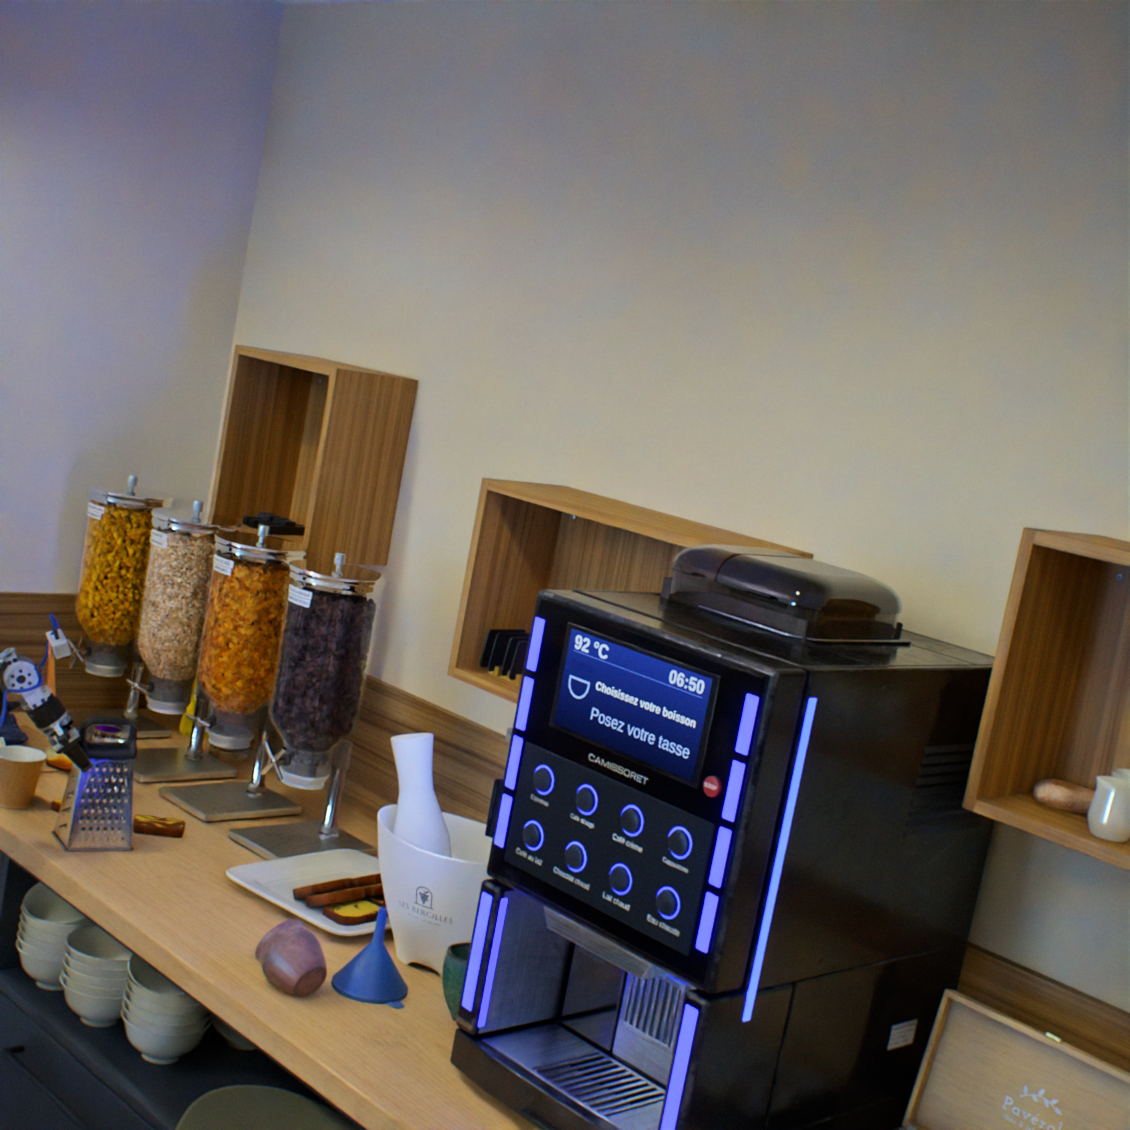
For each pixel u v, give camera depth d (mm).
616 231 2923
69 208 3434
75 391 3533
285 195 3644
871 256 2537
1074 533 2180
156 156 3541
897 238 2504
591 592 2208
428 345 3277
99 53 3404
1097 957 2233
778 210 2668
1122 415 2237
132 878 2743
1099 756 2228
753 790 1902
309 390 3530
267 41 3662
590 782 2073
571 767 2097
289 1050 2258
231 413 3410
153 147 3532
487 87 3181
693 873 1948
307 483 3524
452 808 3144
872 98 2546
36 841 2832
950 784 2195
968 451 2403
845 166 2578
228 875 2770
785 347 2647
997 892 2343
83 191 3446
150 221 3565
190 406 3731
